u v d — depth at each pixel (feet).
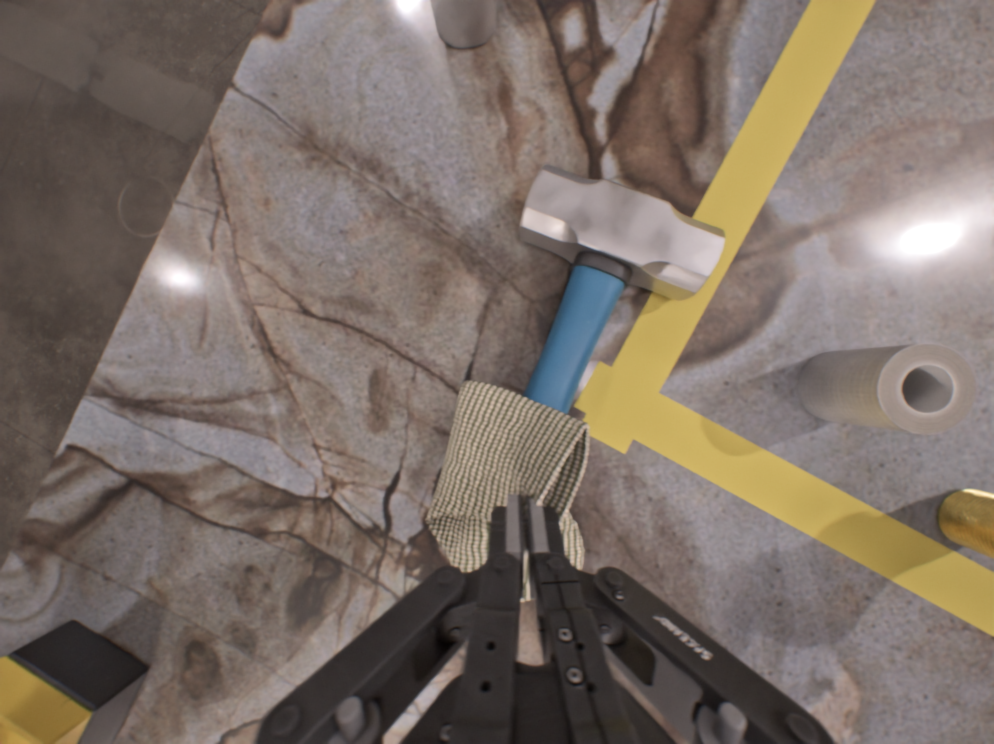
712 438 0.696
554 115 0.712
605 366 0.710
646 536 0.709
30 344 3.712
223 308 0.770
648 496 0.707
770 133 0.680
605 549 0.715
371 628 0.317
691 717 0.290
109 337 3.643
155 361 0.784
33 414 3.720
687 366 0.698
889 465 0.673
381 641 0.306
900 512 0.673
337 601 0.759
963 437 0.663
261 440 0.767
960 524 0.626
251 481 0.770
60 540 0.807
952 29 0.655
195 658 0.786
